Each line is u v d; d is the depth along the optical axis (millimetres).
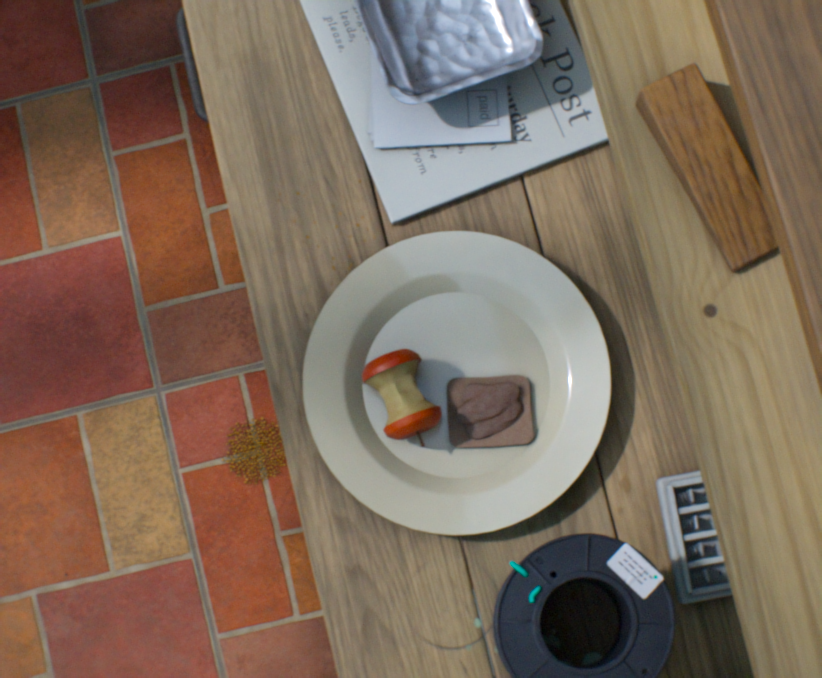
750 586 877
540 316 1322
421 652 1288
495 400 1306
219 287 2250
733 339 901
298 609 2168
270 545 2183
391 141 1349
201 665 2158
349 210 1354
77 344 2241
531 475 1295
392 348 1329
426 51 1360
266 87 1376
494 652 1286
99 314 2247
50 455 2214
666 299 906
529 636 1193
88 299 2251
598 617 1289
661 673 1279
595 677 1186
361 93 1363
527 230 1346
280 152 1365
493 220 1349
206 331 2238
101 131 2295
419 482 1302
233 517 2192
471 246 1326
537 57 1314
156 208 2271
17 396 2230
